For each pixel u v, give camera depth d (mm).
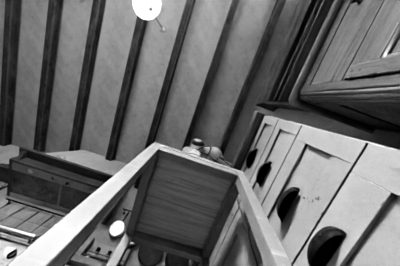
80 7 2082
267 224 342
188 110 2346
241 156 754
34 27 2151
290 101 727
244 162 750
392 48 393
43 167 1674
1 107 2302
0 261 817
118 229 1690
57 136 2495
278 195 430
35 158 1733
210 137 2430
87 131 2463
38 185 1704
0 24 2154
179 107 2340
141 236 636
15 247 891
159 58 2196
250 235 494
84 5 2075
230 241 614
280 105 1484
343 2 625
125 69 2135
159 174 595
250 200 414
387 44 401
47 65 2152
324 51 637
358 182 251
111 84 2293
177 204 622
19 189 1724
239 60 2173
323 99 576
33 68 2272
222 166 581
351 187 258
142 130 2435
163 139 2458
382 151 234
